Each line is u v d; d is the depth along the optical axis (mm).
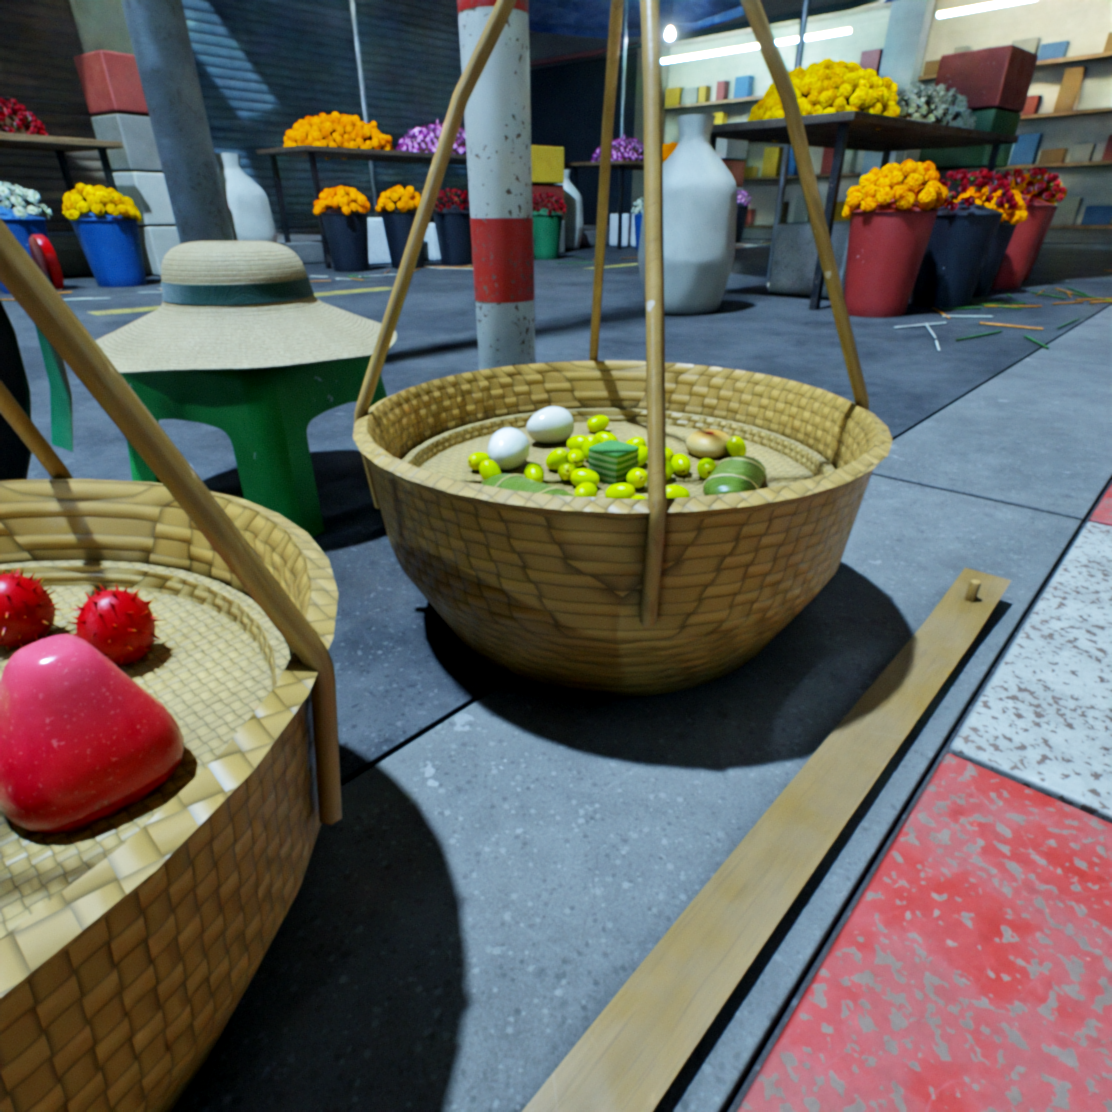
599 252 767
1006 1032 370
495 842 475
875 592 779
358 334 909
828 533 538
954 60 3852
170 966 241
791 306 2941
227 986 280
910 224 2462
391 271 4583
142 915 222
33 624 421
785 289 3307
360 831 485
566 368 868
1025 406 1476
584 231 7183
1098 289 3301
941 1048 362
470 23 891
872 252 2540
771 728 577
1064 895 441
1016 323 2457
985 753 552
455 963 401
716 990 372
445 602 573
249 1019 376
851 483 523
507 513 480
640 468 720
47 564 500
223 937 268
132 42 1374
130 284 3652
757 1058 365
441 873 454
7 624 412
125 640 398
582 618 514
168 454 257
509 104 924
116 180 4096
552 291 3519
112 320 2611
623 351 2074
